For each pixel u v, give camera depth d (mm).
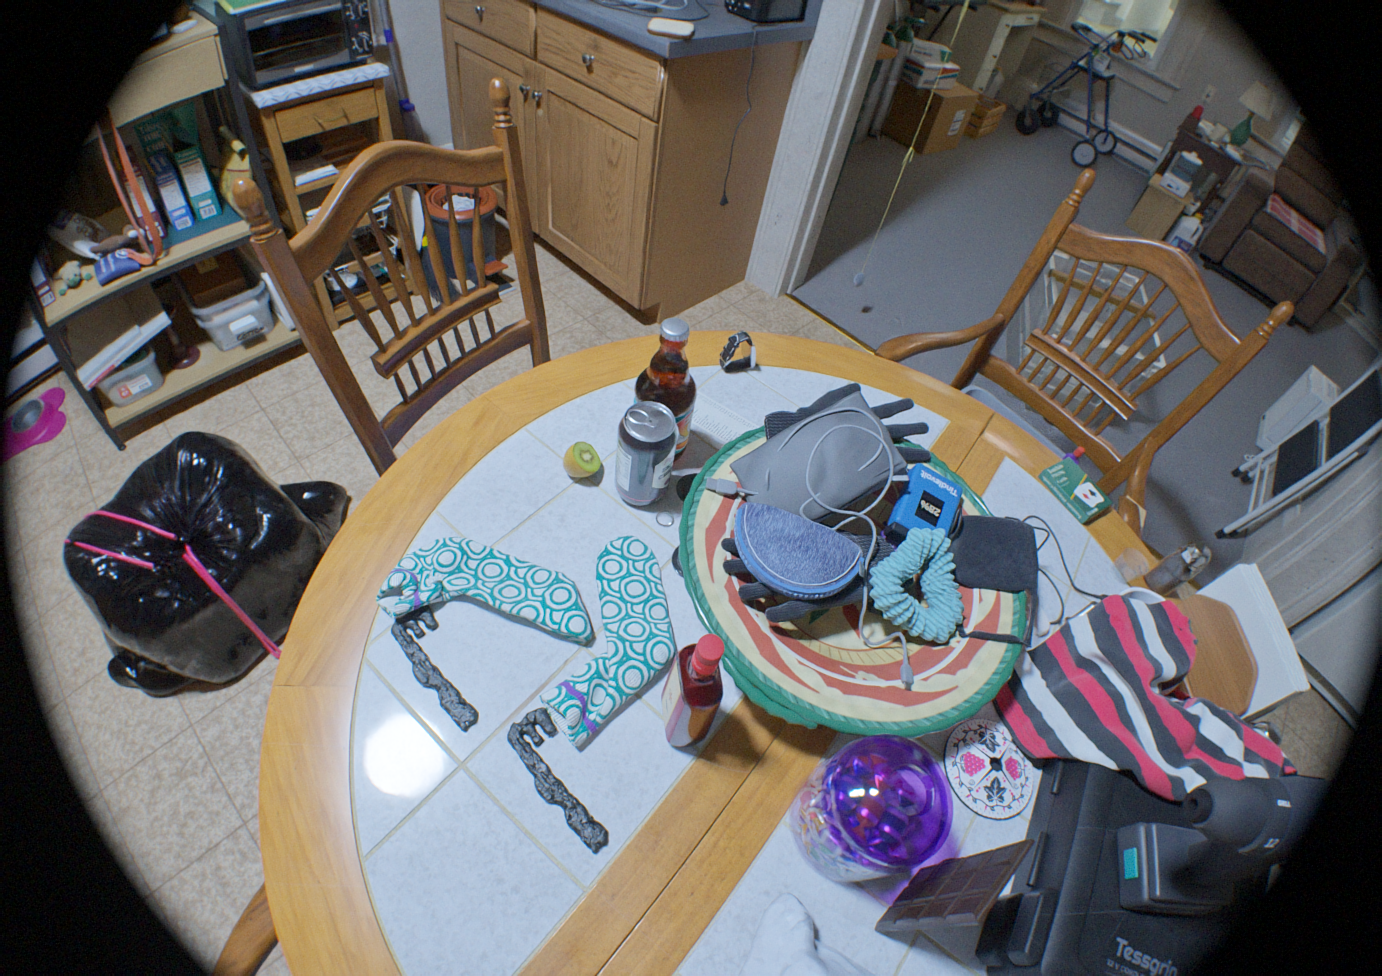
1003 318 1234
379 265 1937
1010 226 3111
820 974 400
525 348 1945
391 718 528
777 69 1713
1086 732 525
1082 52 4066
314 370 1751
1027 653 654
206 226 1393
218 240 1369
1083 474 846
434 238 903
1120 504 965
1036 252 1149
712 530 632
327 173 1559
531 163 1970
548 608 595
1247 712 588
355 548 624
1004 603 630
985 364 1316
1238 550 1905
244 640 1163
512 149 920
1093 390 1180
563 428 770
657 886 482
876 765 512
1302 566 1452
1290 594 1509
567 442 757
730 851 507
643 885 481
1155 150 4078
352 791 486
